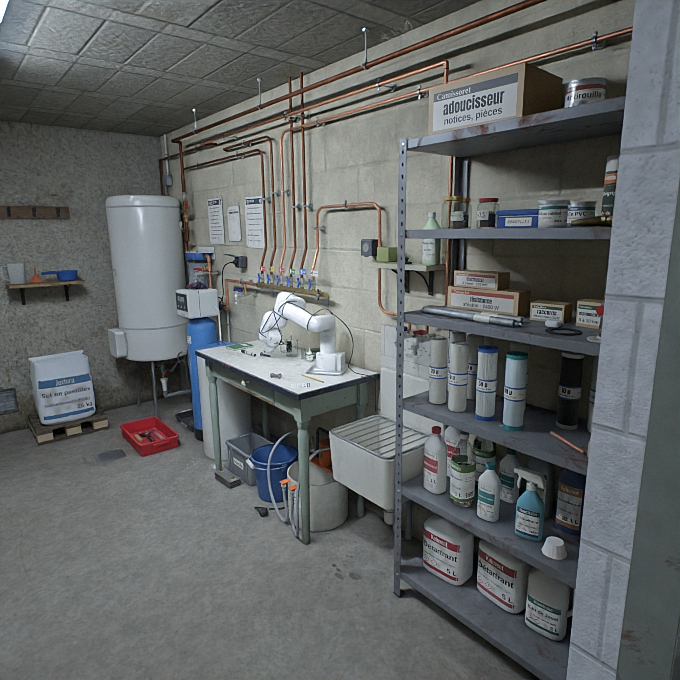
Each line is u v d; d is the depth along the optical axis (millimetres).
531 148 1704
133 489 2960
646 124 650
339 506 2540
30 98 2953
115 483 3034
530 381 1836
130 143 4066
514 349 1711
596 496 776
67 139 3780
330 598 2061
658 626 730
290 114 2580
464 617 1795
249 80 2663
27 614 1998
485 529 1679
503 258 1851
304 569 2239
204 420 3314
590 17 1502
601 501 771
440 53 1931
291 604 2031
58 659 1784
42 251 3793
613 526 762
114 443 3612
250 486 2975
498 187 1823
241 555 2342
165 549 2395
